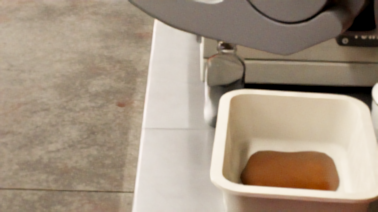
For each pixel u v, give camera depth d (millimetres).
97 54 3273
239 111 807
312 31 343
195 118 867
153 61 999
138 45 3369
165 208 713
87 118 2777
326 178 759
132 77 3085
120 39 3423
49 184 2396
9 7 3738
